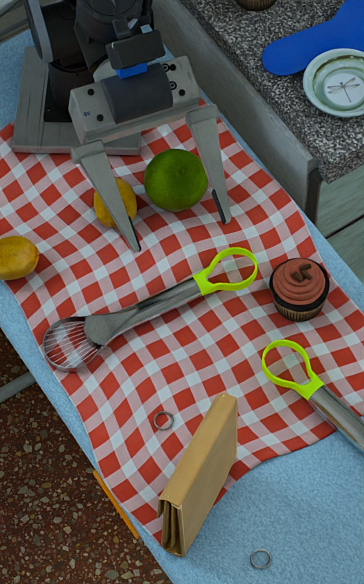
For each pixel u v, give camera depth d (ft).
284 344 5.220
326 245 5.487
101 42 4.493
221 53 5.939
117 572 7.812
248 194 5.600
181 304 5.320
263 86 5.684
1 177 5.655
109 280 5.424
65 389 5.203
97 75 4.523
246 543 4.912
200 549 4.905
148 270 5.442
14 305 5.382
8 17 6.993
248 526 4.942
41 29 5.316
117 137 4.540
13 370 8.421
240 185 5.621
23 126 5.714
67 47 5.370
